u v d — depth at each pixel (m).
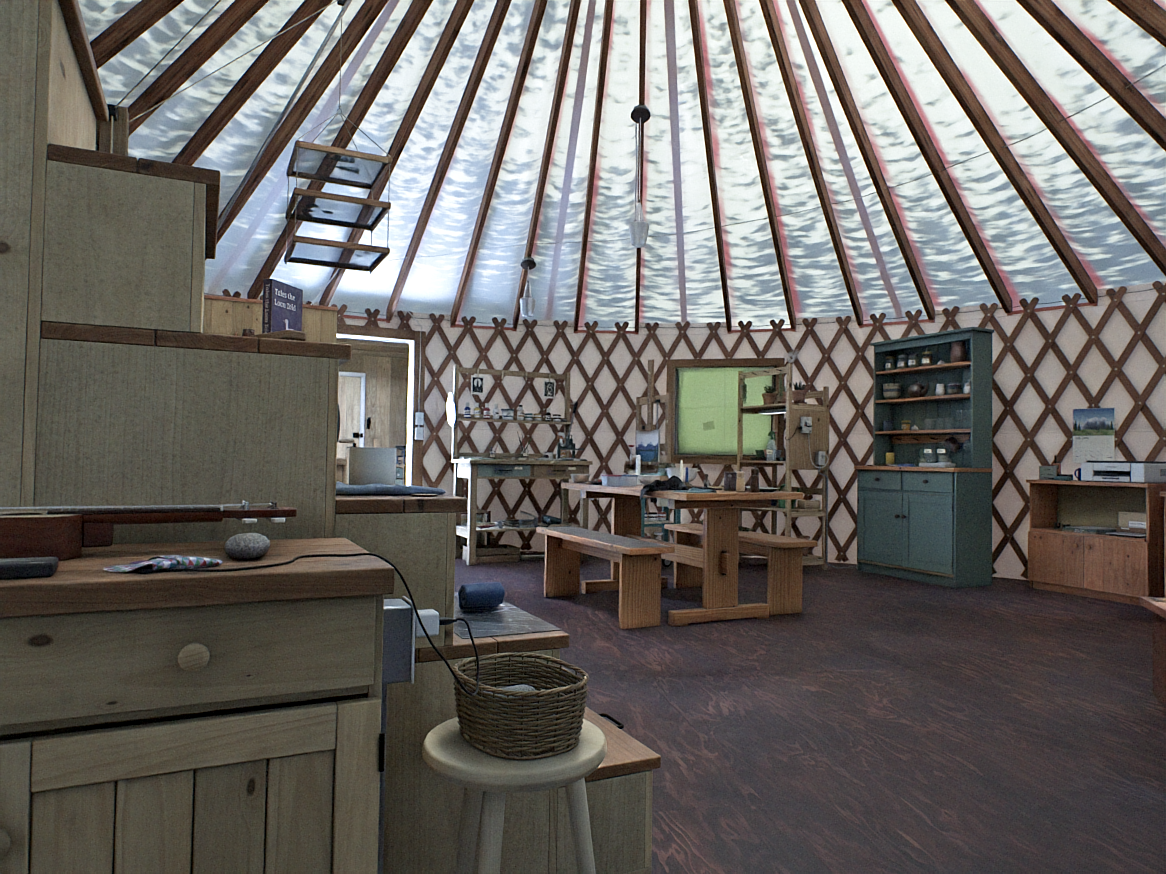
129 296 1.274
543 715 1.204
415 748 1.465
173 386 1.299
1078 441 6.041
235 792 0.978
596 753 1.245
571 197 6.074
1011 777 2.320
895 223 5.791
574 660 3.576
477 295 7.240
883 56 4.557
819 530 7.249
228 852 0.973
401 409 11.071
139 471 1.276
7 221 1.204
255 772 0.988
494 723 1.209
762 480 7.491
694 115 5.304
